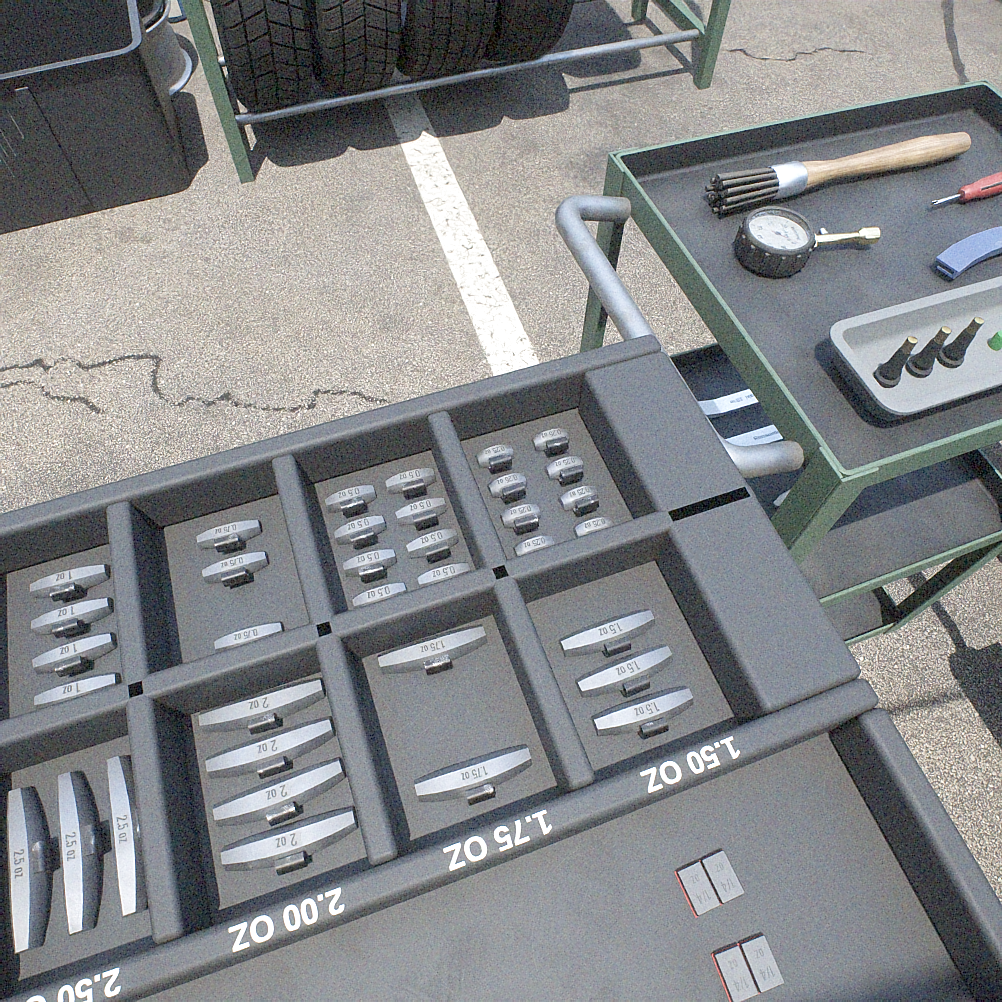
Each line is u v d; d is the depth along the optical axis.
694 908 0.294
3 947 0.284
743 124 1.980
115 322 1.586
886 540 0.822
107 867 0.303
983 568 1.290
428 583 0.365
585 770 0.292
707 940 0.291
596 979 0.284
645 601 0.368
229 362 1.527
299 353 1.540
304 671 0.339
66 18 1.718
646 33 2.229
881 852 0.308
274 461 0.367
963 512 0.841
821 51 2.190
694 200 0.647
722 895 0.296
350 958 0.288
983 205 0.651
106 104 1.582
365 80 1.727
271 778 0.323
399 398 1.479
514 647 0.322
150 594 0.346
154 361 1.528
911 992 0.281
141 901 0.292
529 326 1.583
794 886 0.301
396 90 1.838
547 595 0.366
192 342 1.556
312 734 0.325
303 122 1.972
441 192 1.816
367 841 0.278
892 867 0.305
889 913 0.296
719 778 0.324
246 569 0.369
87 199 1.737
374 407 1.467
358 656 0.346
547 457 0.412
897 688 1.177
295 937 0.264
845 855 0.308
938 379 0.538
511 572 0.336
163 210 1.781
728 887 0.298
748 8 2.323
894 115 0.701
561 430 0.413
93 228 1.748
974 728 1.144
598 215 0.620
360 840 0.310
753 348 0.518
